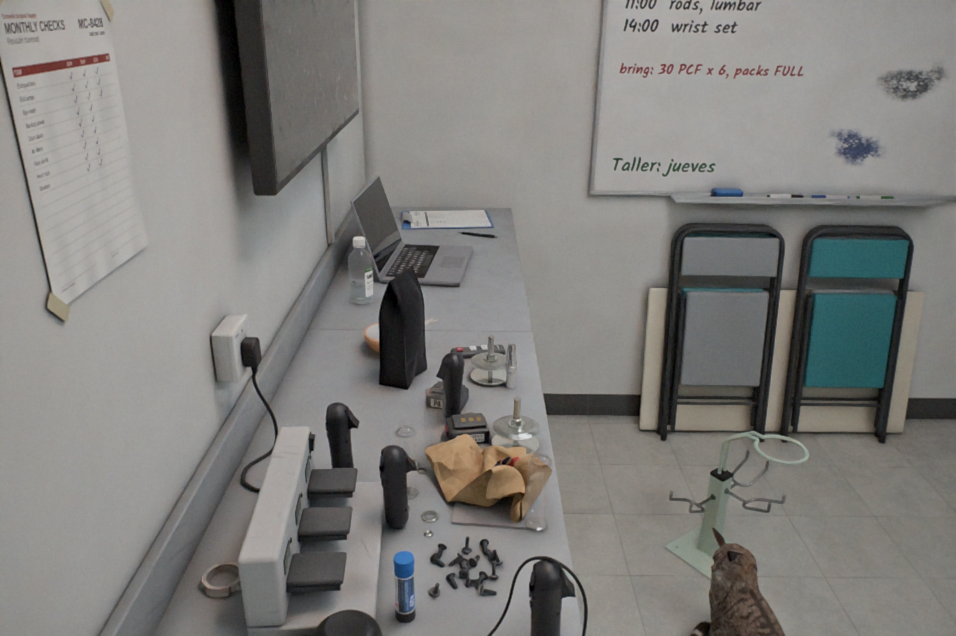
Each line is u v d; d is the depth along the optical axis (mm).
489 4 2618
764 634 1926
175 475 1044
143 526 943
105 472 843
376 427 1385
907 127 2774
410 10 2624
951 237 2956
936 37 2652
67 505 764
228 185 1255
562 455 2966
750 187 2860
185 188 1067
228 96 1249
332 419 1172
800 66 2688
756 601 1962
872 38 2652
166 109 998
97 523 826
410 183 2864
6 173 658
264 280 1479
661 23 2630
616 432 3130
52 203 725
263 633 919
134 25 901
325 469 1147
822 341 2951
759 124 2768
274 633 920
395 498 1089
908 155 2815
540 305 3063
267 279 1501
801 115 2756
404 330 1471
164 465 1006
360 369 1599
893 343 2957
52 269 727
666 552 2454
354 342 1724
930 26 2638
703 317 2925
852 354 2964
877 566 2408
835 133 2782
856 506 2694
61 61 738
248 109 1212
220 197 1216
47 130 714
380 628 887
